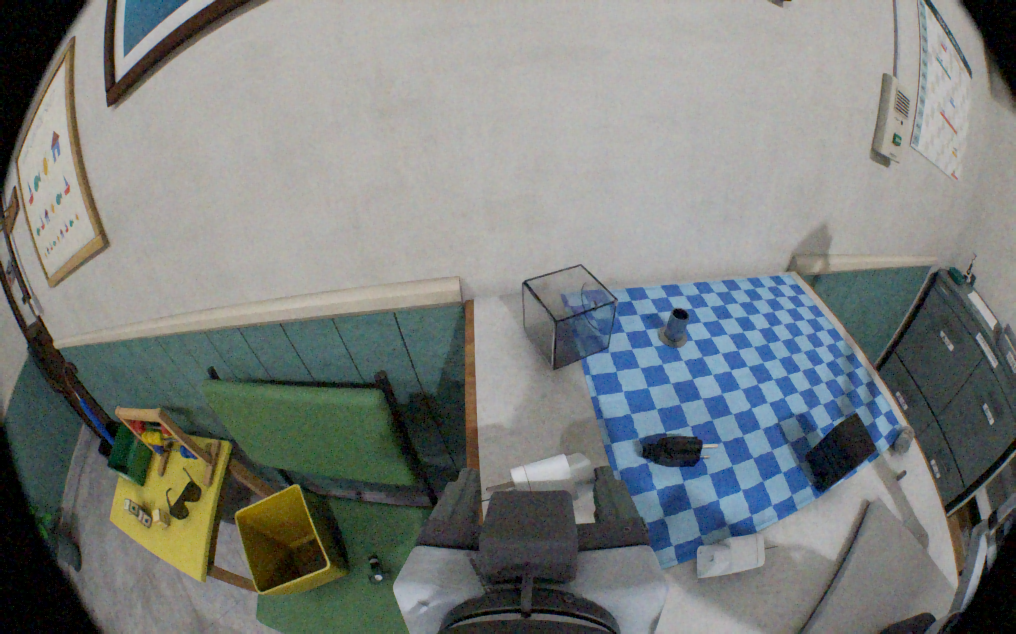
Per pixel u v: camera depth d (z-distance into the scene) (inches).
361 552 22.24
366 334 21.51
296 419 19.13
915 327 30.89
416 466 24.20
